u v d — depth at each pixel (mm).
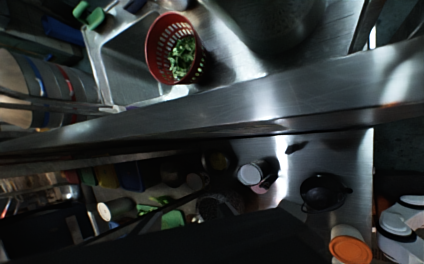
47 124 750
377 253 1185
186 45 439
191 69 386
